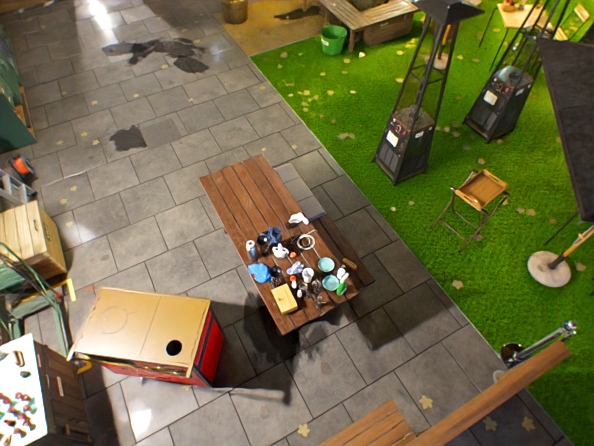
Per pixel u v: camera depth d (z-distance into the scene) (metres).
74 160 5.407
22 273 3.621
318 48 6.946
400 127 4.553
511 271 4.354
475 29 7.259
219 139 5.621
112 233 4.699
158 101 6.130
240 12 7.246
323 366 3.782
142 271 4.399
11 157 4.944
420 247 4.557
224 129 5.742
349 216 4.812
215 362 3.717
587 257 4.460
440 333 3.957
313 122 5.824
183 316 3.200
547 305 4.129
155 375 3.555
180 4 7.901
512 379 2.743
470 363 3.785
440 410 3.549
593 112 2.637
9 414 2.766
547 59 3.116
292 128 5.741
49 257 4.067
